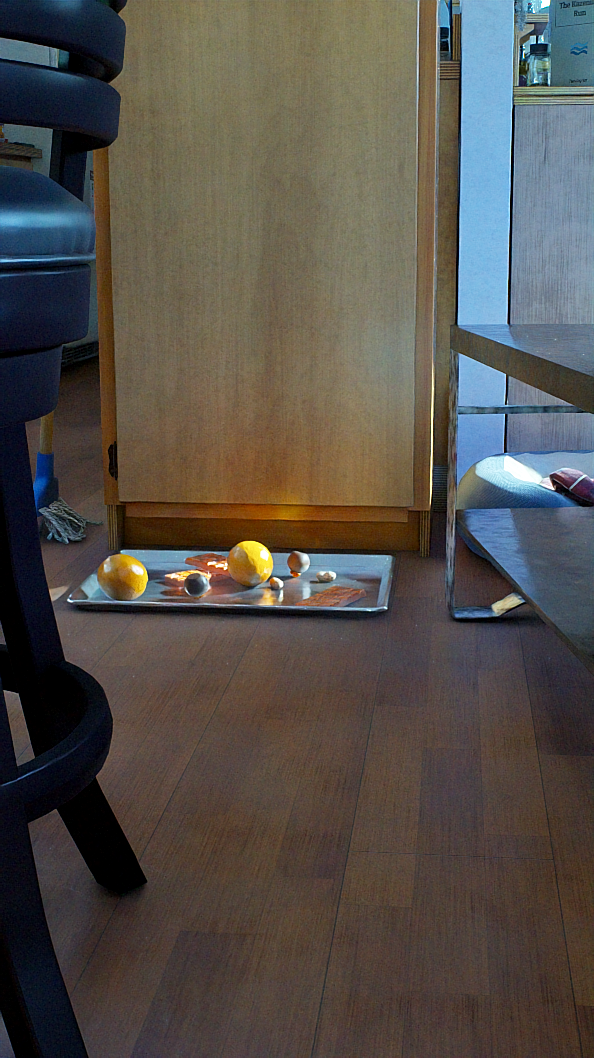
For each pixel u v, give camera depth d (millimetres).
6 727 880
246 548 2235
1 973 875
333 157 2308
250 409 2419
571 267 2723
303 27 2267
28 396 896
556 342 1700
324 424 2409
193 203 2352
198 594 2176
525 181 2697
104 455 2480
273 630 2026
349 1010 1034
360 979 1078
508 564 1740
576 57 2744
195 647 1945
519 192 2703
